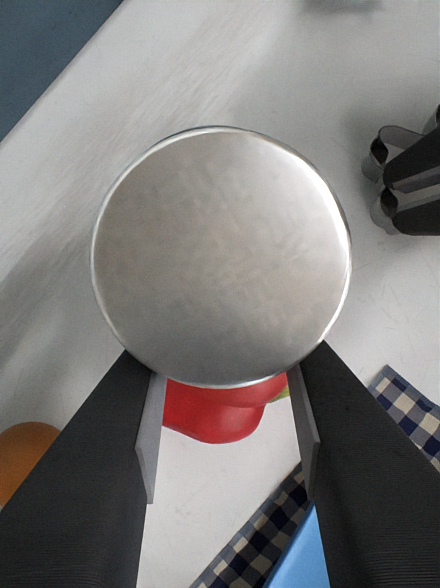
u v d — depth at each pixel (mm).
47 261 293
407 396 259
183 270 79
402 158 84
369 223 271
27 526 63
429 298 263
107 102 298
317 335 82
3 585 56
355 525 62
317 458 79
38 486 69
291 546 235
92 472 71
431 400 258
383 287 267
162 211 76
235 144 74
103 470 72
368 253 270
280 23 289
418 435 256
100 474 71
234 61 290
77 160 296
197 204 76
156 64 296
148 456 83
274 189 76
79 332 286
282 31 288
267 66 287
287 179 76
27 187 299
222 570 262
